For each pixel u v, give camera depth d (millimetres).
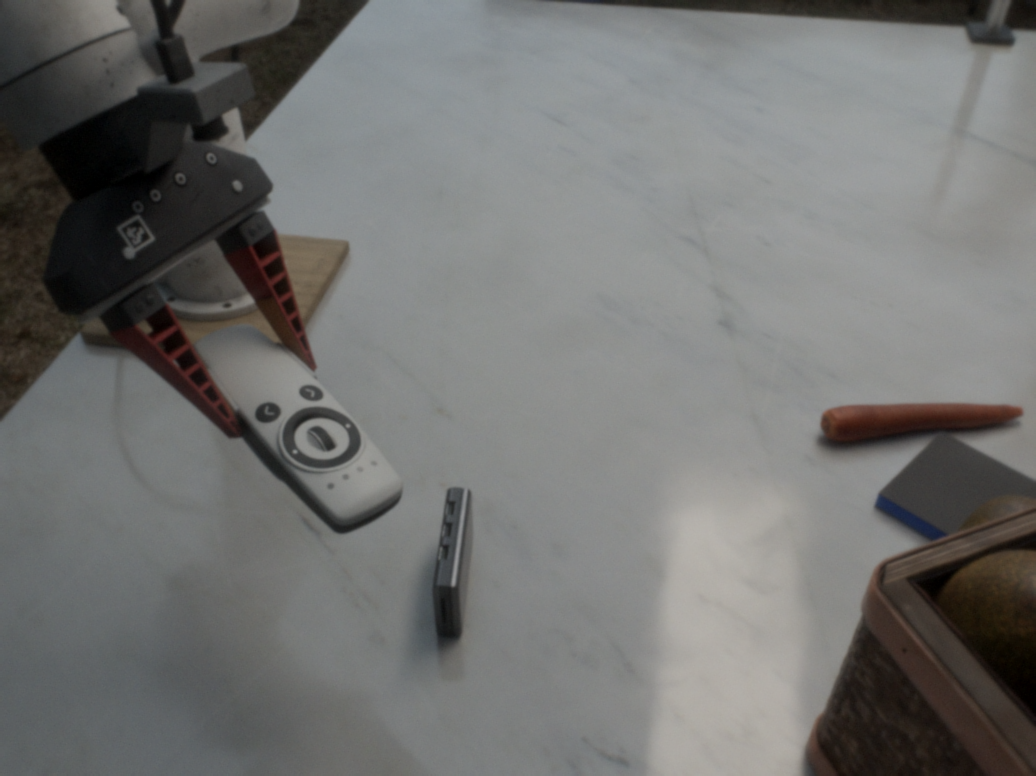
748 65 1354
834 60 1369
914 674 440
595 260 970
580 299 918
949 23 3544
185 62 411
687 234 1008
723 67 1349
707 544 686
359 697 593
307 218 1032
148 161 450
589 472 741
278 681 601
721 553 680
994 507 610
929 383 823
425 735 573
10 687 598
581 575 665
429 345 863
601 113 1234
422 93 1281
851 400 806
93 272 442
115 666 609
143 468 744
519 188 1083
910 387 819
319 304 911
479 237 1003
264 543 687
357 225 1021
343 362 844
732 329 881
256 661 612
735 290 929
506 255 977
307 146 1162
